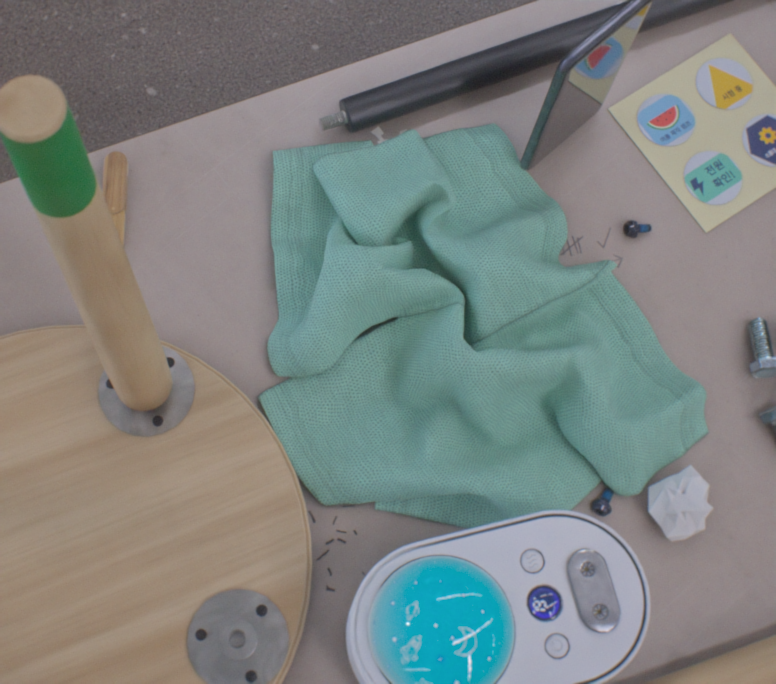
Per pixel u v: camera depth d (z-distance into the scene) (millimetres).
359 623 785
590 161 967
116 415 873
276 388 903
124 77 1768
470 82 961
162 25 1794
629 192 960
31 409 875
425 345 886
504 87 983
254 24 1799
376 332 912
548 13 1004
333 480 873
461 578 778
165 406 876
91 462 865
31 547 847
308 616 860
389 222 908
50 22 1791
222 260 934
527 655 782
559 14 1004
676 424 893
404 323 912
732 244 950
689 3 986
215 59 1781
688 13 991
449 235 928
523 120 975
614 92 985
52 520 852
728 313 933
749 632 865
